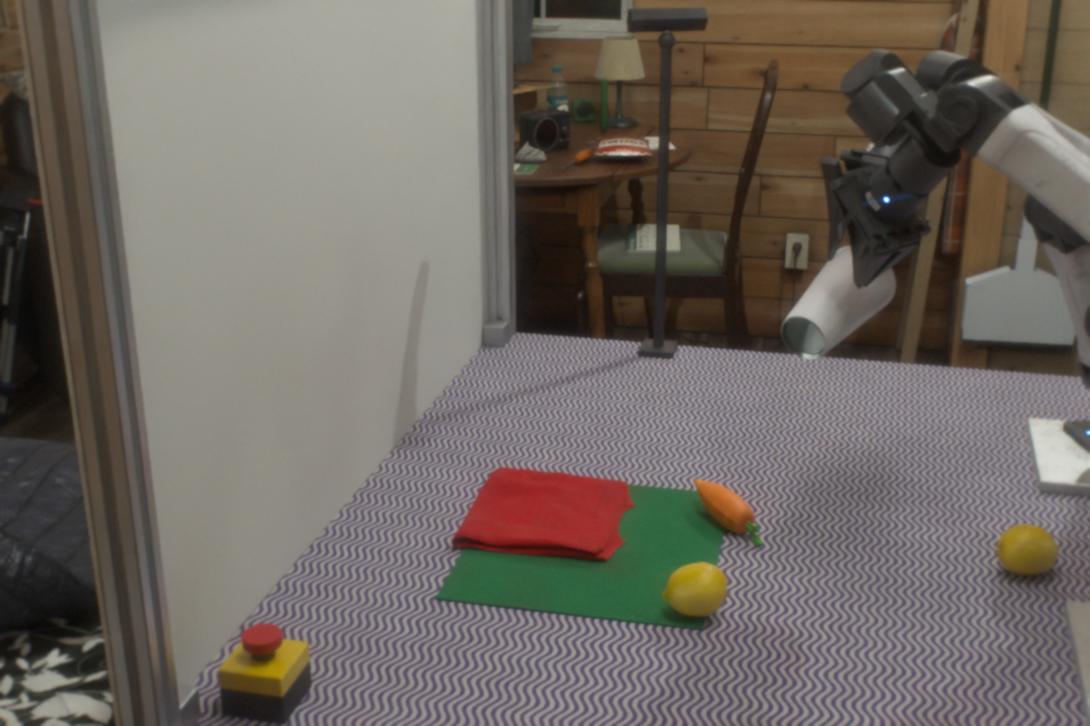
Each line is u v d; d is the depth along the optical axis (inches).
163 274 50.05
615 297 182.90
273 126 58.04
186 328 52.08
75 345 44.39
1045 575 62.83
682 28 83.54
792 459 74.98
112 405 44.86
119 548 47.33
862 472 73.37
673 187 175.73
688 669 55.73
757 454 75.62
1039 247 145.44
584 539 65.36
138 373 45.87
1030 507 69.36
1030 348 149.43
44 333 155.89
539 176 139.69
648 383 85.81
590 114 167.73
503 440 77.56
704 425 79.48
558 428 79.15
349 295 68.14
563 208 142.79
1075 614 58.28
